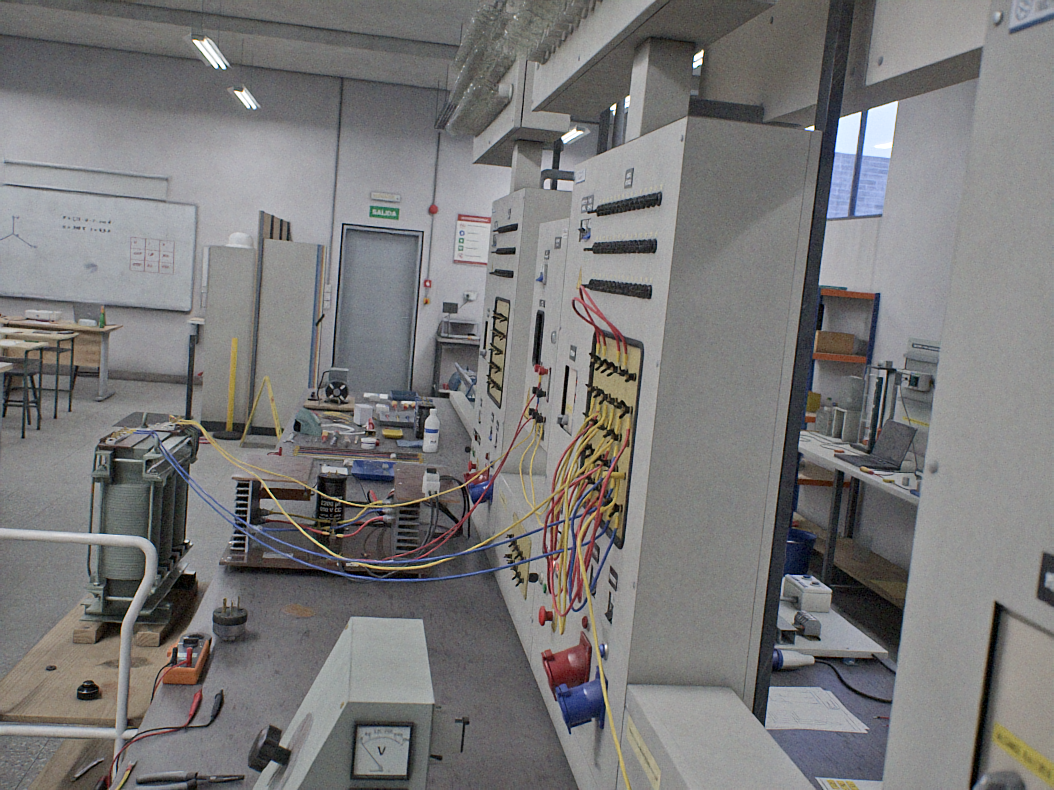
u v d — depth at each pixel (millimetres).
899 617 5854
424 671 1376
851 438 6468
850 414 6447
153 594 3045
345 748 1271
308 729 1390
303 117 12366
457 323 12934
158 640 2912
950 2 1277
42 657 2778
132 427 9420
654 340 1529
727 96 2060
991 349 713
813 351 6968
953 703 727
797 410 1528
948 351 764
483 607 2729
